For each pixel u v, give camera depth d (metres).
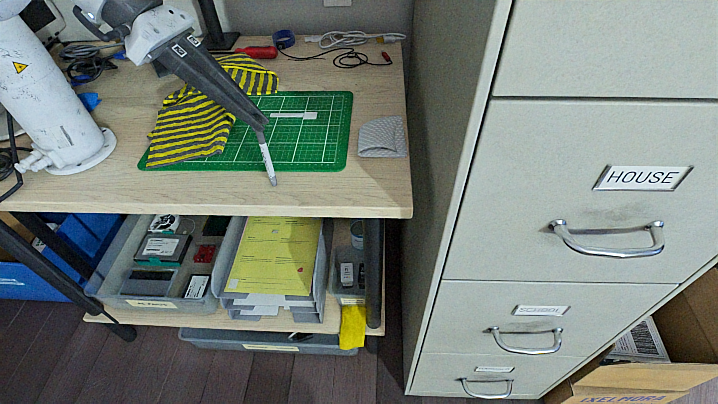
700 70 0.275
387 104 0.705
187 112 0.691
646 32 0.257
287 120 0.676
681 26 0.252
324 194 0.548
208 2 0.840
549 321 0.620
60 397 1.044
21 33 0.476
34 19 0.759
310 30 0.950
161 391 1.051
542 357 0.751
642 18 0.250
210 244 1.141
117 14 0.372
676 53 0.266
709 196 0.376
